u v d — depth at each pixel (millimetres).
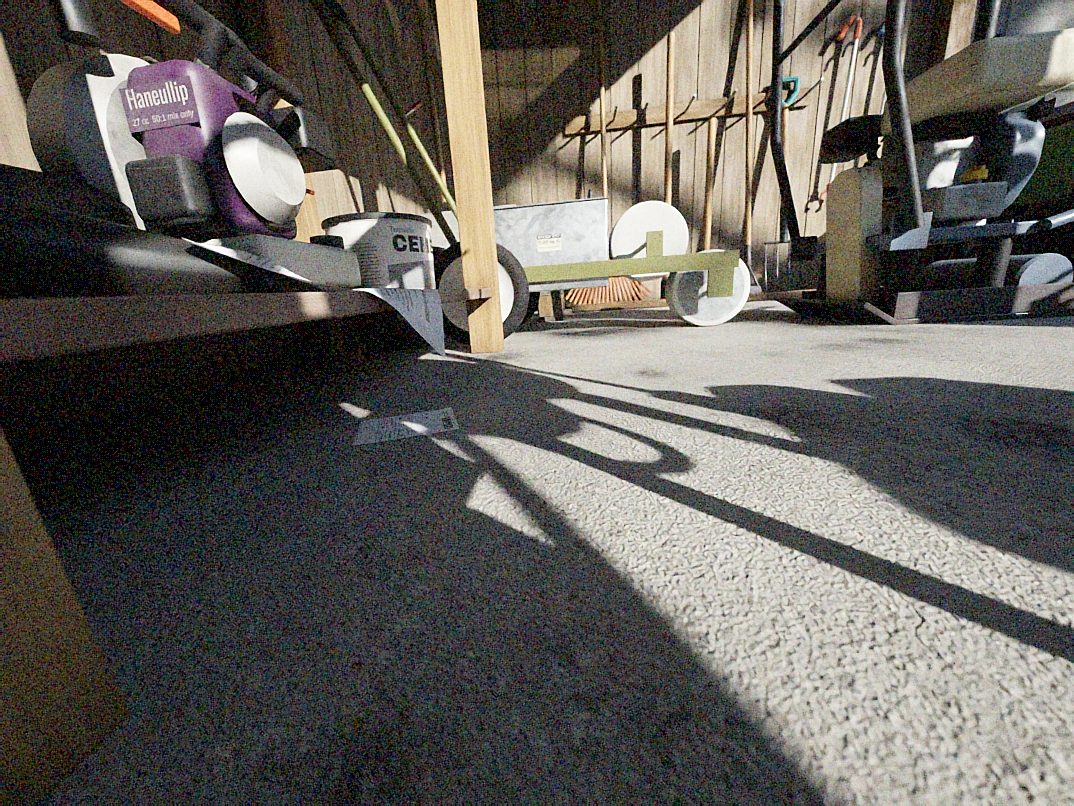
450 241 932
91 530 241
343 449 346
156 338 147
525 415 404
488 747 111
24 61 435
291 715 123
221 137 392
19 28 431
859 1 1750
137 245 237
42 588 105
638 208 964
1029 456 247
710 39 1860
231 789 104
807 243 1115
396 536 213
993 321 780
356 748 113
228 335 695
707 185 1902
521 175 2128
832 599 152
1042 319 762
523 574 178
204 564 201
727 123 1943
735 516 209
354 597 171
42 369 444
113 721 120
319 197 970
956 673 120
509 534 208
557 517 220
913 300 808
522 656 138
